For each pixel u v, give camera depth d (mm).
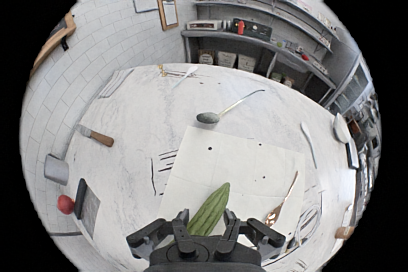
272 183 153
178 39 852
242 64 1175
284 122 211
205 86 273
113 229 110
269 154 179
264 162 172
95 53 221
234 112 228
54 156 116
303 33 471
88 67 225
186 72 315
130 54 445
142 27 389
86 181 156
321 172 138
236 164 176
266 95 254
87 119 263
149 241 52
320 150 165
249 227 77
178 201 151
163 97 262
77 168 170
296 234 80
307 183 137
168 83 291
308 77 1062
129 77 350
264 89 267
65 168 145
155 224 78
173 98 257
